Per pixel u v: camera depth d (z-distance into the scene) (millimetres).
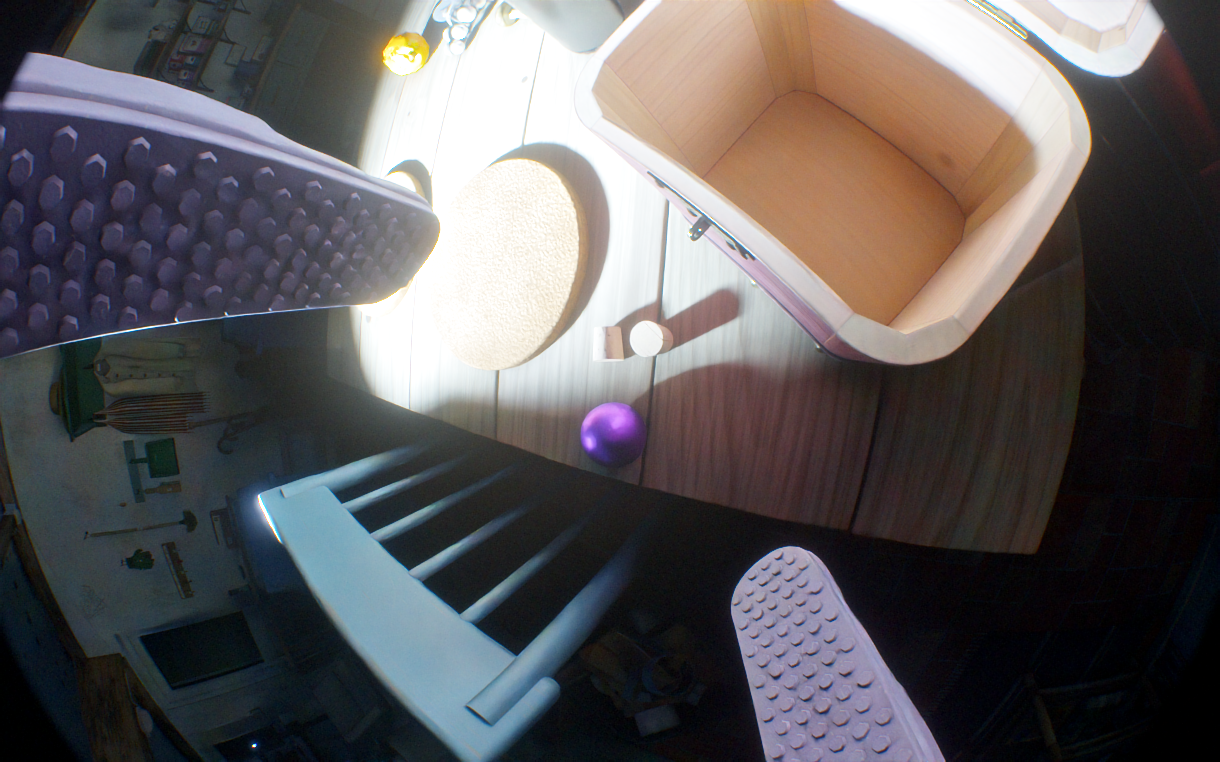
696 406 240
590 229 275
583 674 637
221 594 1420
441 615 236
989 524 143
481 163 335
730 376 229
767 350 216
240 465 1661
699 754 998
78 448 679
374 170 458
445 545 1632
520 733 159
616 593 280
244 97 1246
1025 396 134
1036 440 129
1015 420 138
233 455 1621
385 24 1468
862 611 771
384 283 69
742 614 75
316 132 1749
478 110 340
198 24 689
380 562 275
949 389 161
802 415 207
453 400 361
